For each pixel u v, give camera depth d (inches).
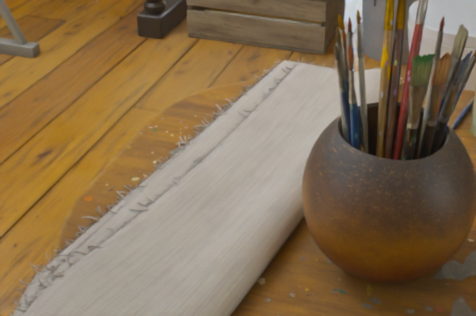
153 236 23.20
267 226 23.02
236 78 80.71
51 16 94.39
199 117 30.60
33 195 60.05
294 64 35.08
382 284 22.04
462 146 21.42
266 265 22.14
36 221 57.06
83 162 64.67
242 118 30.32
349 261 20.48
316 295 21.51
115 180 26.28
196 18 89.03
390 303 21.34
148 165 27.23
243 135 28.97
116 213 24.29
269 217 23.37
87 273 21.47
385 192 19.58
